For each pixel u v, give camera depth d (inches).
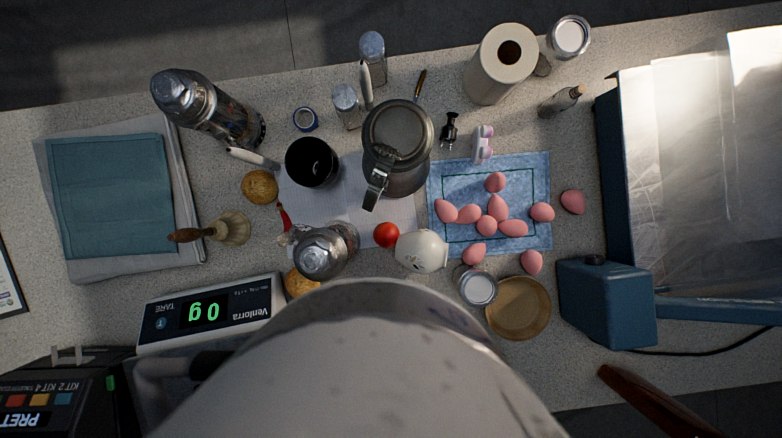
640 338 16.65
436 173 21.12
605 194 20.86
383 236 19.52
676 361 22.26
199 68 54.96
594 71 20.87
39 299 21.71
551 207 21.47
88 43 54.58
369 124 12.34
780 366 22.33
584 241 21.64
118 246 20.21
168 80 13.54
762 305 14.76
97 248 20.23
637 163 17.93
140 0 54.14
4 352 21.96
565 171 21.31
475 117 21.03
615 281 16.43
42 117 20.88
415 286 2.51
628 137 17.83
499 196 21.25
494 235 21.43
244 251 21.56
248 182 19.89
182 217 20.59
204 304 19.71
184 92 13.95
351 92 16.63
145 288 21.70
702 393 59.53
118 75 54.97
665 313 16.65
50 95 55.14
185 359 3.34
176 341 18.84
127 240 20.19
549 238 21.46
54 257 21.52
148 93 20.81
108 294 21.72
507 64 18.90
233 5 54.27
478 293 18.48
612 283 16.43
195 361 3.28
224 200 21.32
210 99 14.97
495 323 21.69
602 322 17.19
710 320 15.72
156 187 20.01
